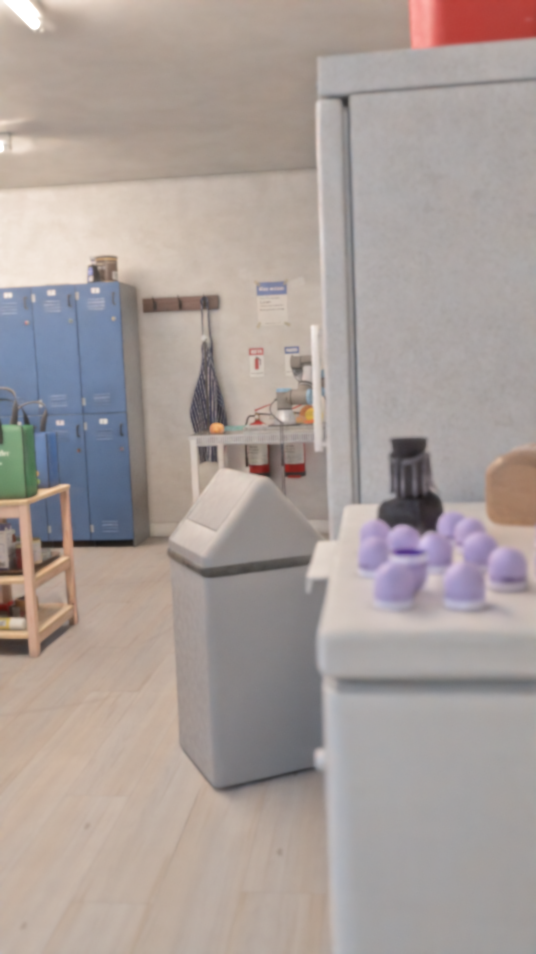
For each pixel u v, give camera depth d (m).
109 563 5.442
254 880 1.949
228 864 2.017
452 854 0.928
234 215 5.996
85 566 5.381
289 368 6.077
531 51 1.694
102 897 1.908
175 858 2.052
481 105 1.716
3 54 3.668
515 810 0.914
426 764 0.919
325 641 0.917
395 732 0.919
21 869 2.031
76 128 4.770
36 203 6.143
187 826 2.197
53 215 6.140
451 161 1.735
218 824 2.200
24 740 2.772
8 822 2.253
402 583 0.979
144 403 6.228
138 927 1.798
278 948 1.714
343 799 0.937
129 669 3.416
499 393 1.779
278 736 2.416
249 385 6.126
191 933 1.771
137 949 1.728
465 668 0.902
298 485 6.172
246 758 2.384
